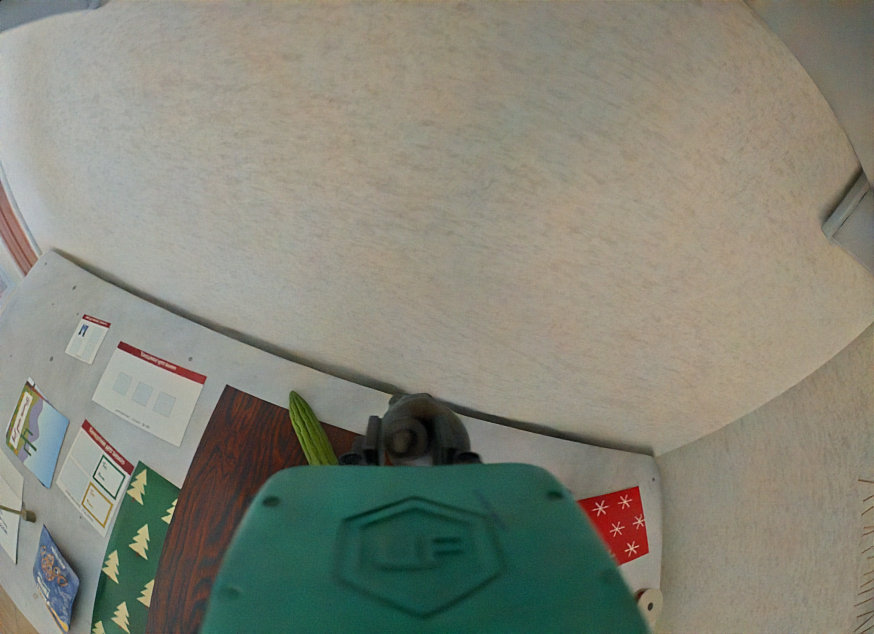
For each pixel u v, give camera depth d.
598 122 0.171
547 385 0.426
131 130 0.203
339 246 0.299
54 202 0.292
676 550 0.427
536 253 0.265
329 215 0.272
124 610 0.167
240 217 0.287
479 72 0.163
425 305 0.344
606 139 0.178
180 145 0.221
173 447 0.337
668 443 0.534
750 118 0.126
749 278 0.221
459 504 0.083
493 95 0.174
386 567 0.059
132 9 0.098
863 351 0.189
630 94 0.150
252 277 0.360
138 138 0.211
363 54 0.161
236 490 0.339
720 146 0.151
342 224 0.278
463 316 0.346
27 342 0.280
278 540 0.062
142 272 0.405
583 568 0.057
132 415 0.332
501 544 0.066
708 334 0.290
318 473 0.094
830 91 0.055
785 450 0.299
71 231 0.352
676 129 0.156
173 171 0.246
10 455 0.168
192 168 0.242
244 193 0.263
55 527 0.171
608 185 0.203
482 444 0.476
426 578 0.056
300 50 0.159
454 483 0.093
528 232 0.251
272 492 0.082
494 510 0.080
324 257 0.314
